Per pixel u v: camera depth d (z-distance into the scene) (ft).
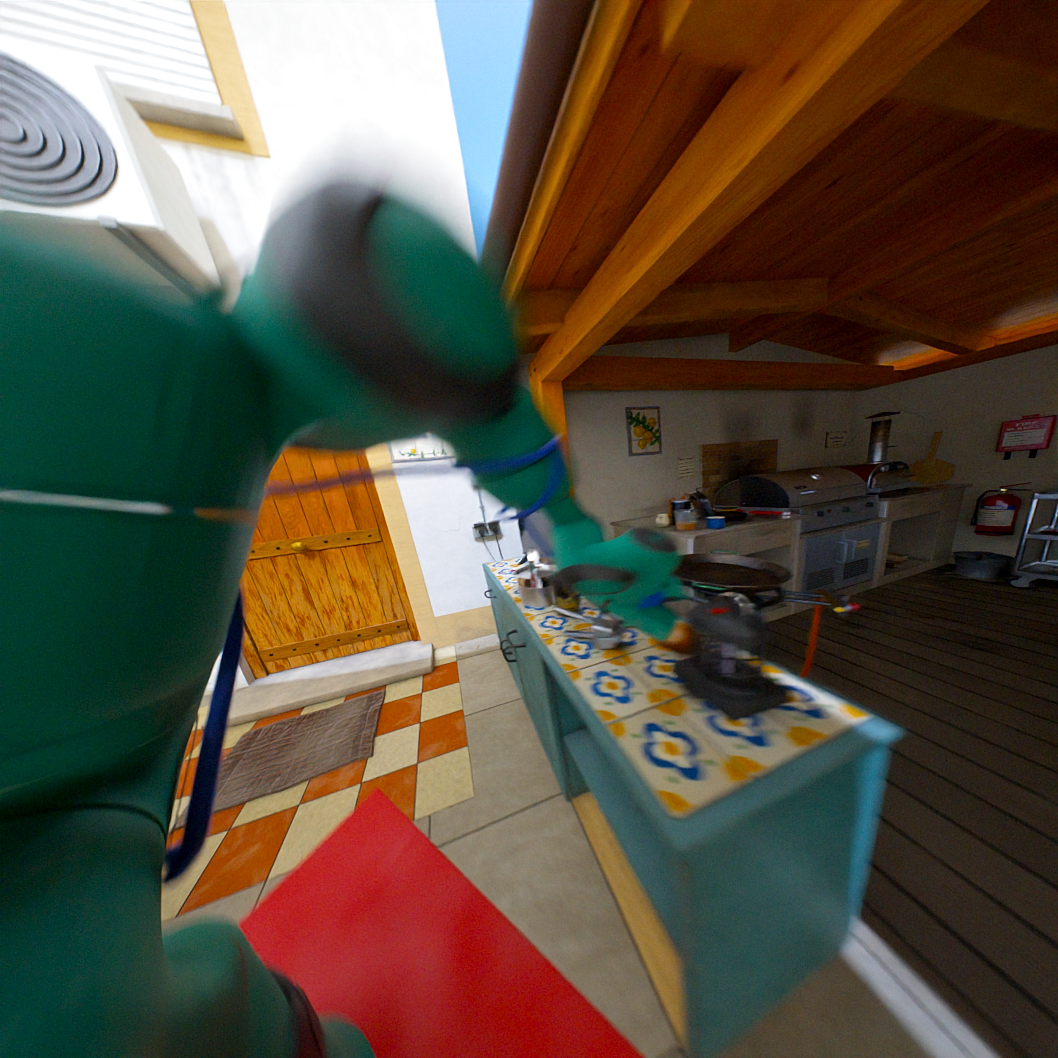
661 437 6.797
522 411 0.702
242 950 0.436
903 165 2.943
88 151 2.771
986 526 6.739
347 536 5.350
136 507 4.245
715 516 5.077
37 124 2.655
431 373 0.331
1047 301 5.713
